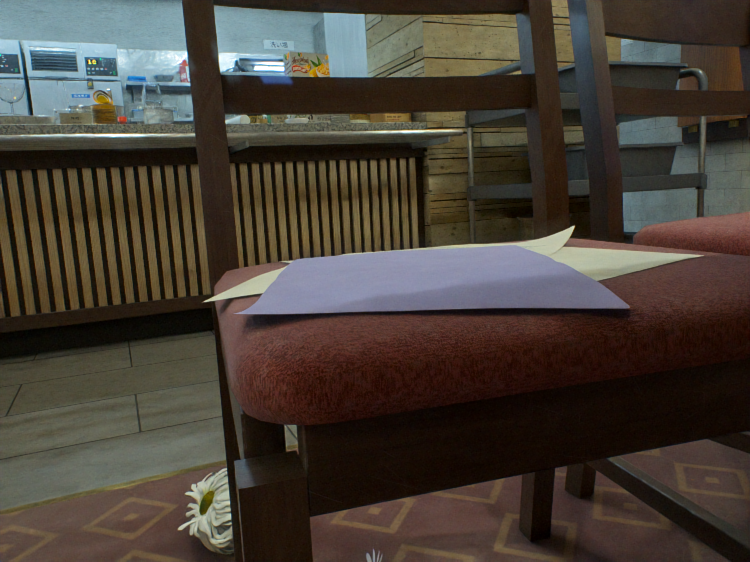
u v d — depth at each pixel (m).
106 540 0.948
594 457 0.345
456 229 2.680
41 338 2.187
